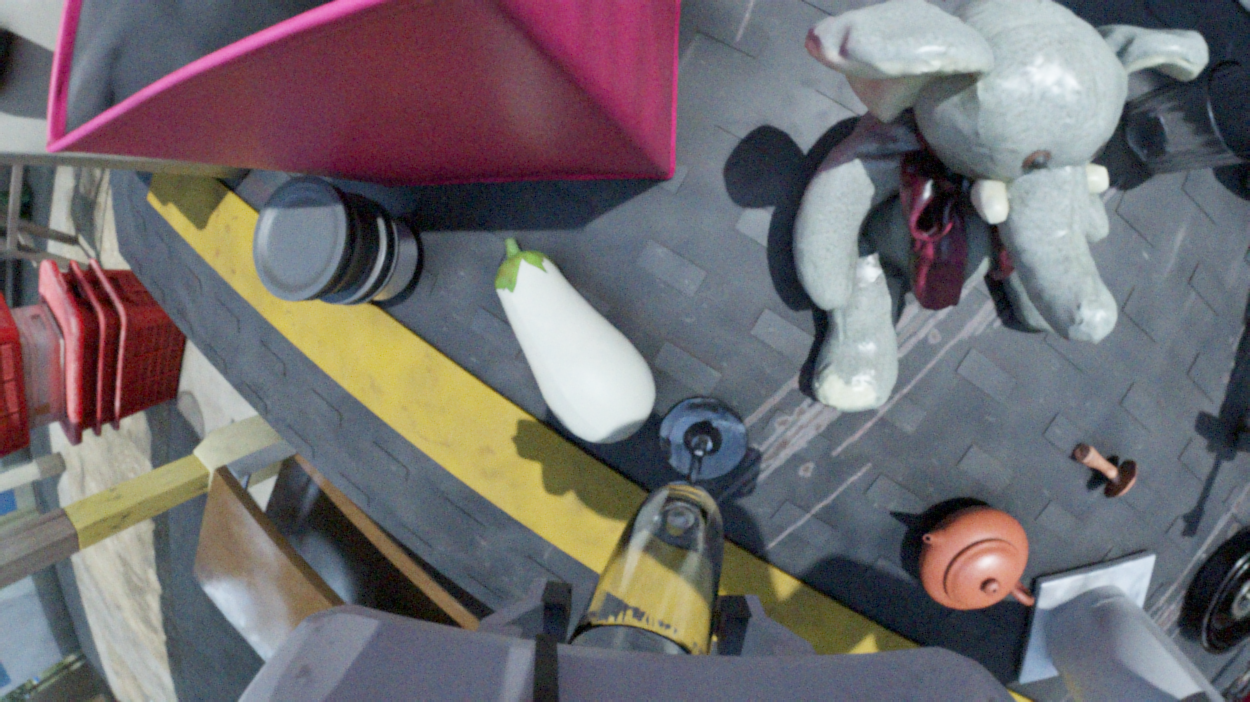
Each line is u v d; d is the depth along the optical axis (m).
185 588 2.019
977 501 0.336
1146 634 0.236
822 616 0.376
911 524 0.352
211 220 0.466
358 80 0.132
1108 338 0.291
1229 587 0.253
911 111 0.213
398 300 0.423
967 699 0.096
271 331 0.473
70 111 0.145
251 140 0.185
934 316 0.324
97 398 1.240
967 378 0.324
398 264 0.373
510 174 0.352
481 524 0.449
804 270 0.282
